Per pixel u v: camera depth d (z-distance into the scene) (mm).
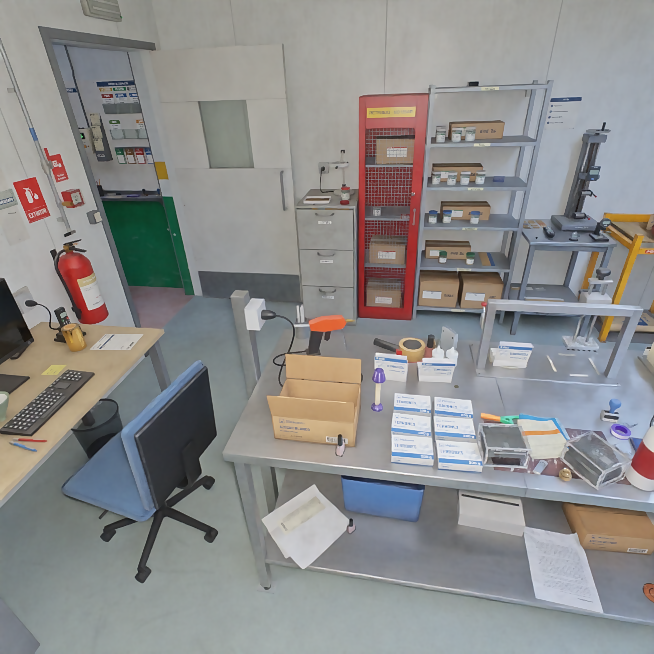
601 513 1616
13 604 1712
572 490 1118
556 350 1673
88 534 1969
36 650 1568
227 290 4044
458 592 1498
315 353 1719
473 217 3177
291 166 3335
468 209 3259
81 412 1629
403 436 1268
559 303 1413
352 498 1721
